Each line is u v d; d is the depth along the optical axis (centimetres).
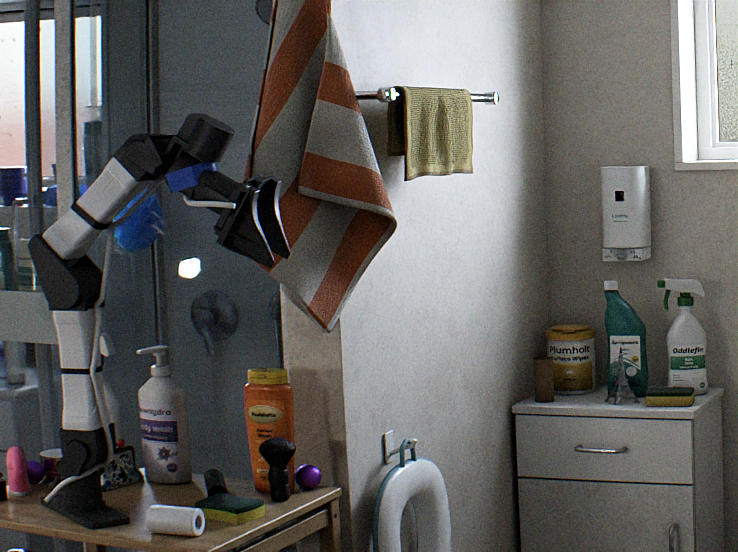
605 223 316.7
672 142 320.8
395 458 248.1
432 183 269.2
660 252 321.1
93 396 204.2
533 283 318.5
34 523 198.1
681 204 320.0
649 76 322.5
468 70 287.7
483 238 292.0
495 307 296.5
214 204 199.8
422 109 245.5
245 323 347.9
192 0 353.5
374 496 239.3
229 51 350.2
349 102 228.5
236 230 200.9
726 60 333.6
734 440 315.8
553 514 297.1
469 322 283.1
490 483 289.2
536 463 298.3
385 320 247.6
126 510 208.9
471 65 289.3
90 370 203.4
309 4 230.9
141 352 225.7
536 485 298.2
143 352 226.0
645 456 292.1
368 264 235.0
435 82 272.1
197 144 201.9
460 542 272.9
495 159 299.9
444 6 277.3
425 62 268.1
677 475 290.3
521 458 299.2
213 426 350.2
